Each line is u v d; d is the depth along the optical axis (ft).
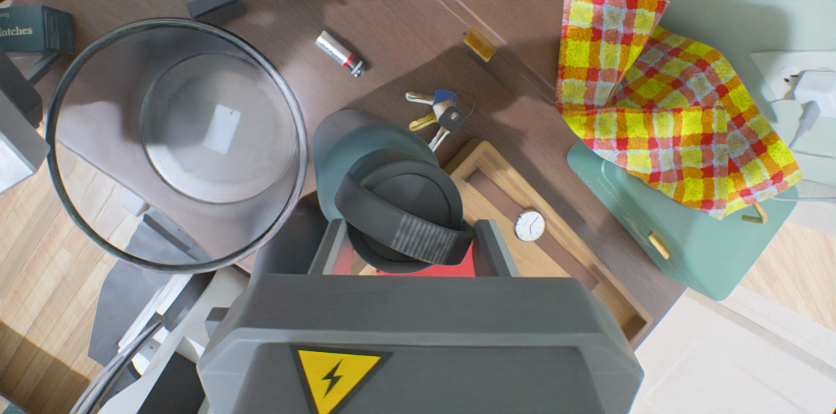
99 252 3.959
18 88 0.898
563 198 1.526
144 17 1.171
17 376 4.031
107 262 3.991
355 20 1.279
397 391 0.299
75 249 3.910
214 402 0.383
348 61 1.254
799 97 1.145
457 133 1.406
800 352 3.592
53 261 3.891
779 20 1.125
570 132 1.479
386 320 0.351
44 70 1.023
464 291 0.380
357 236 0.590
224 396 0.378
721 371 4.029
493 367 0.315
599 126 1.157
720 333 4.305
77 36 1.146
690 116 1.195
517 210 1.464
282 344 0.341
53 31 1.034
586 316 0.346
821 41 1.046
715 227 1.337
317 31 1.266
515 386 0.298
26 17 0.971
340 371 0.315
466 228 0.600
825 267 5.958
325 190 0.746
